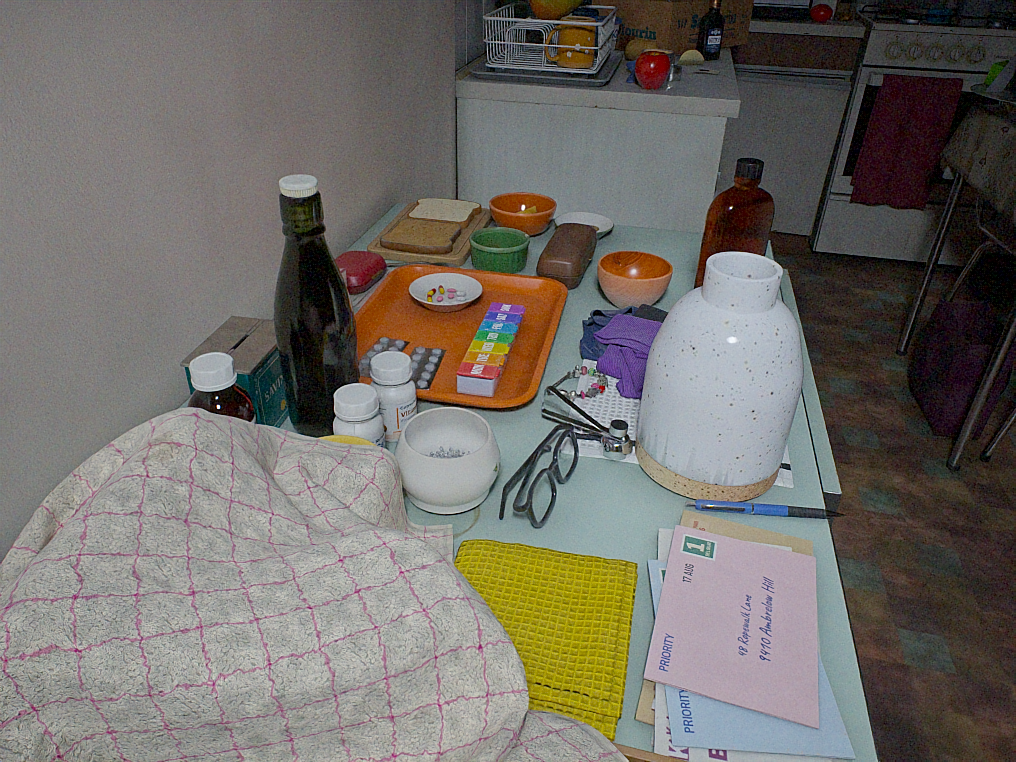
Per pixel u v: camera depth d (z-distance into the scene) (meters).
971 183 1.992
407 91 1.365
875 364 2.412
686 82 1.692
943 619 1.536
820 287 2.907
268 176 0.929
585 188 1.703
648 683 0.525
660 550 0.632
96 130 0.641
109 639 0.349
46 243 0.605
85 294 0.655
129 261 0.704
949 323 2.059
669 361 0.660
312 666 0.367
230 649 0.363
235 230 0.873
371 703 0.379
